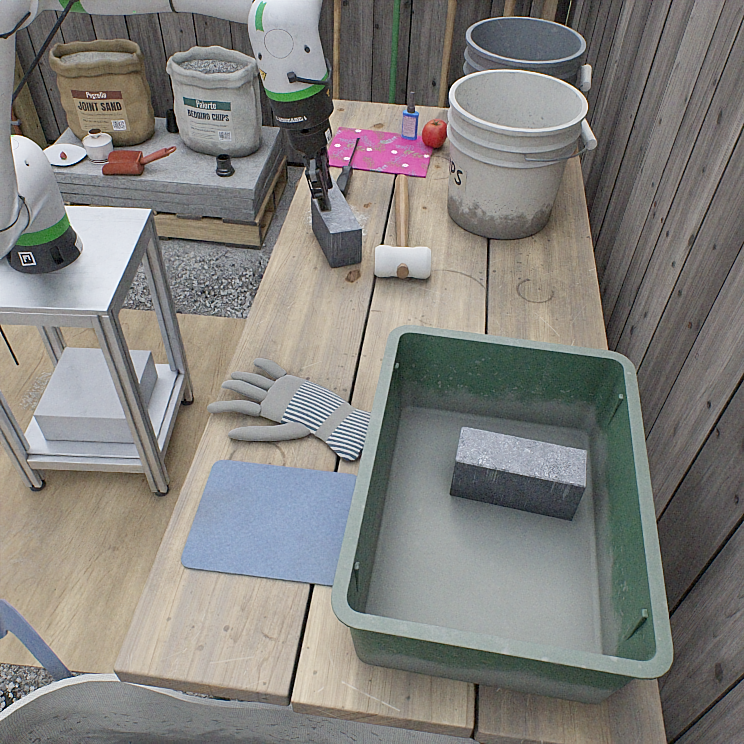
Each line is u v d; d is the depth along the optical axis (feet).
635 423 2.838
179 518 3.044
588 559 2.934
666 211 3.776
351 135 5.426
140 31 8.869
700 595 2.816
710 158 3.239
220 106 8.184
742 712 2.385
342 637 2.697
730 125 3.052
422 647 2.369
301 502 3.104
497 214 4.384
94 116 8.461
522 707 2.535
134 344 7.502
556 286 4.221
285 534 2.991
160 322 6.123
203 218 8.584
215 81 7.958
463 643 2.193
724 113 3.132
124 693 3.112
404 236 4.317
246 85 8.074
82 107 8.395
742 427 2.619
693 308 3.239
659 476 3.427
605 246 5.060
